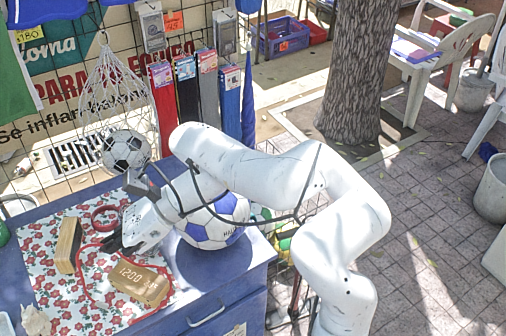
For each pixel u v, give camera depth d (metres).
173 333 1.172
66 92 1.542
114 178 1.399
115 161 1.557
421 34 2.938
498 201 2.169
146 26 1.473
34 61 1.424
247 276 1.209
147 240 0.831
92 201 1.322
